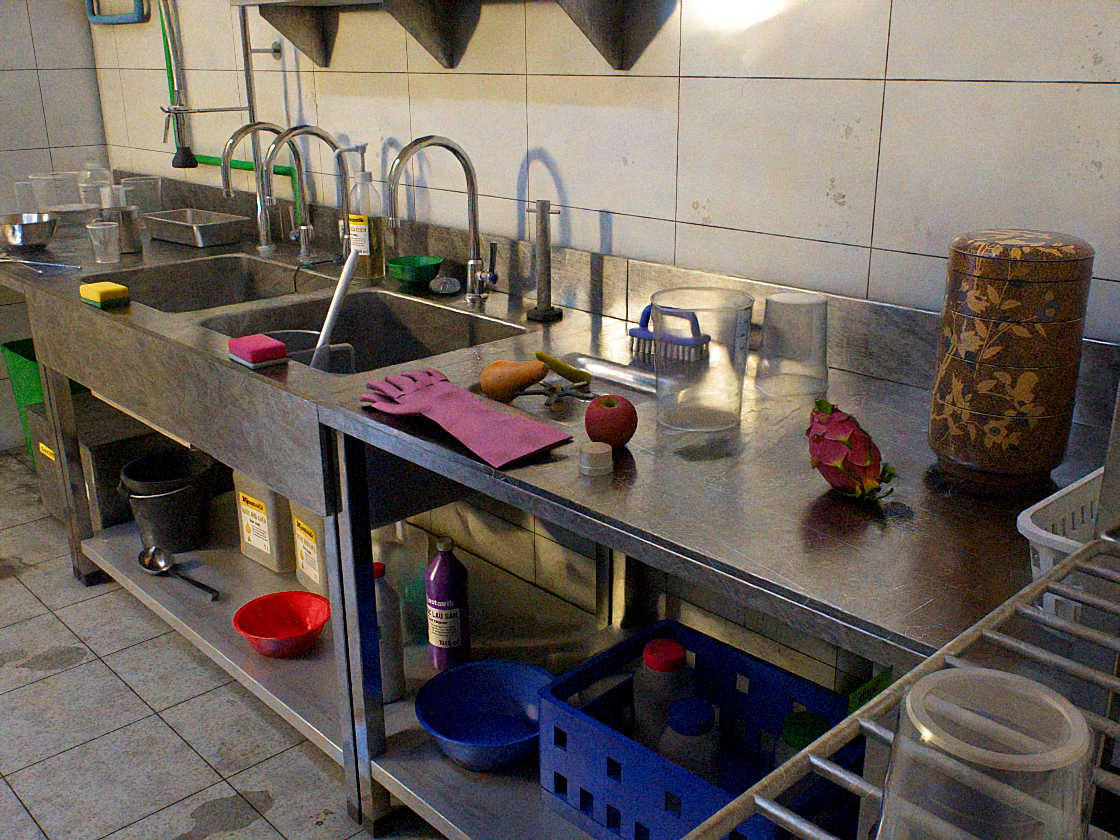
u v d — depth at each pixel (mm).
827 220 1733
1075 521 1033
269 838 1889
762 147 1792
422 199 2504
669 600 2204
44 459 3086
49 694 2320
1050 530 999
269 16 2532
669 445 1432
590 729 1594
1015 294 1208
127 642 2522
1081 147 1428
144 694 2317
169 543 2654
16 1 3463
